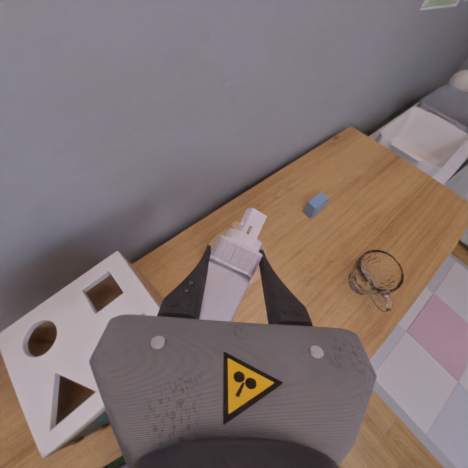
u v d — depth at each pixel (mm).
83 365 236
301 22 319
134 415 63
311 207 467
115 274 288
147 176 344
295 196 525
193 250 454
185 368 78
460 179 1115
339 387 76
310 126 558
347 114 649
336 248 457
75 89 210
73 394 283
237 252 158
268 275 146
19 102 189
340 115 623
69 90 207
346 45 422
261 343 90
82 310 265
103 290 328
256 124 422
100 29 190
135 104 257
